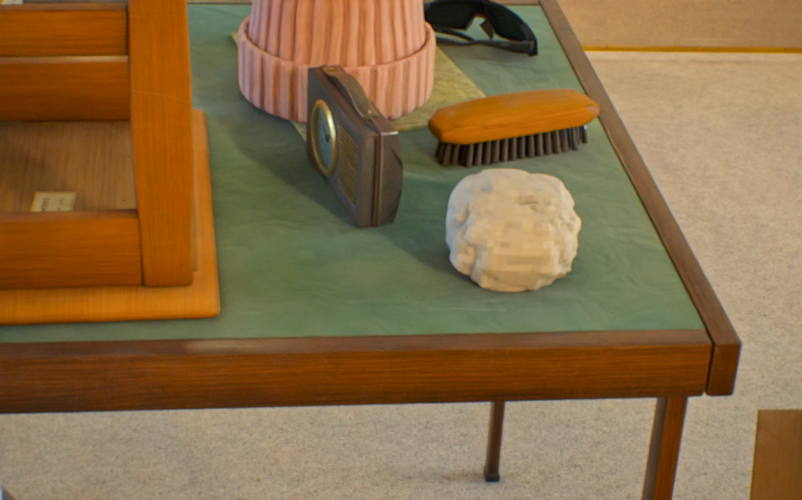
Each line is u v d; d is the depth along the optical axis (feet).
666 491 4.238
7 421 7.243
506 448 7.233
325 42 4.800
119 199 4.310
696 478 7.097
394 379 3.848
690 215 9.366
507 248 3.986
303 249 4.234
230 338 3.837
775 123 10.609
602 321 3.976
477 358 3.842
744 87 11.137
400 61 4.865
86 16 3.534
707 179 9.805
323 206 4.458
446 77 5.293
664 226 4.434
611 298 4.079
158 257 3.865
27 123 4.718
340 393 3.851
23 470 6.929
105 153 4.557
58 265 3.844
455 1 5.523
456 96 5.152
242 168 4.647
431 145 4.845
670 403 4.090
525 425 7.399
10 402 3.761
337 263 4.175
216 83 5.192
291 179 4.598
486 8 5.523
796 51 11.773
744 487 7.055
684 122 10.556
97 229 3.810
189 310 3.876
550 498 6.922
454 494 6.917
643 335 3.917
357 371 3.824
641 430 7.406
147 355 3.743
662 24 12.173
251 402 3.837
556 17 5.864
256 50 4.894
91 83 4.685
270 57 4.850
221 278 4.079
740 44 11.872
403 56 4.905
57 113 4.718
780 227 9.282
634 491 6.993
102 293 3.875
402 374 3.843
